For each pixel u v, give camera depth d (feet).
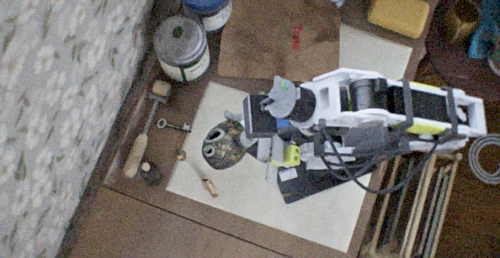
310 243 4.325
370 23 4.810
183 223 4.381
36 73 3.229
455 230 6.922
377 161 3.791
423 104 3.398
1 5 2.680
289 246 4.321
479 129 3.564
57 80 3.506
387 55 4.728
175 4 5.159
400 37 4.771
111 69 4.270
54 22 3.229
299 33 4.778
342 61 4.719
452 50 5.443
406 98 3.329
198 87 4.678
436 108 3.435
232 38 4.768
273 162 3.630
